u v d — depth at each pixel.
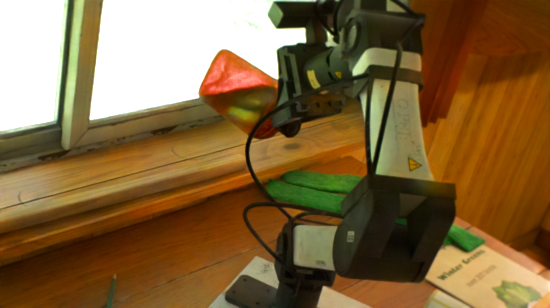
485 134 2.220
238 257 1.288
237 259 1.282
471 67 1.957
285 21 1.027
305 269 1.070
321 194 1.506
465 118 2.080
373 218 0.787
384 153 0.819
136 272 1.207
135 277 1.195
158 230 1.319
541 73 2.277
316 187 1.526
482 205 2.478
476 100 2.071
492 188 2.465
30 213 1.114
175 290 1.183
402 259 0.832
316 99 1.051
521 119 2.346
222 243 1.316
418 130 0.836
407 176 0.805
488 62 2.009
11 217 1.097
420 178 0.806
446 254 1.394
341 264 0.850
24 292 1.122
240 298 1.160
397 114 0.837
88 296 1.138
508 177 2.511
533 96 2.321
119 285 1.172
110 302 1.123
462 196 2.330
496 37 1.796
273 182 1.517
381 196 0.785
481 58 1.970
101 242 1.261
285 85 1.060
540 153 2.602
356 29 0.895
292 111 1.058
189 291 1.187
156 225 1.331
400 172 0.805
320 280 1.106
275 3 1.028
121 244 1.266
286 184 1.519
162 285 1.190
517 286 1.340
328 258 0.956
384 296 1.259
